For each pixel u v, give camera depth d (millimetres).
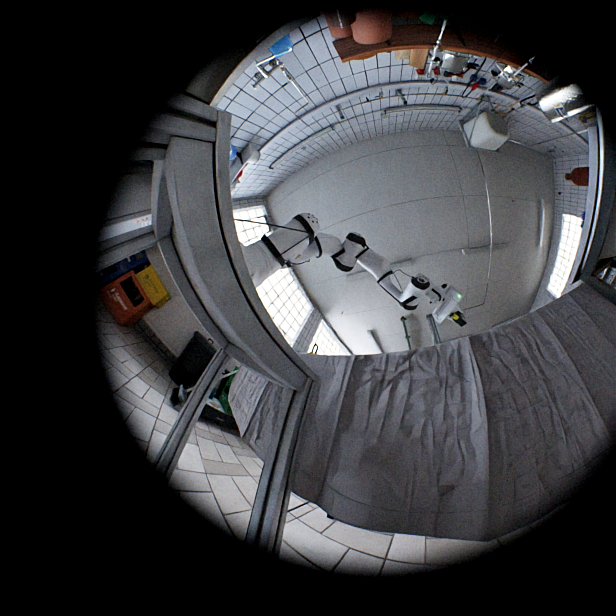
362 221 2464
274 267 282
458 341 274
